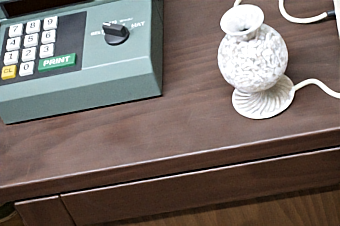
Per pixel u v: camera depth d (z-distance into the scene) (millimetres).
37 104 1203
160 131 1157
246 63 1065
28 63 1201
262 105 1126
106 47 1191
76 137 1188
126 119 1186
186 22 1280
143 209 1194
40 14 1267
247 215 1214
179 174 1149
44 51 1209
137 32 1195
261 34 1071
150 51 1168
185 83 1202
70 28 1235
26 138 1210
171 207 1191
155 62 1185
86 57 1188
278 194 1183
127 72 1168
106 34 1197
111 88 1182
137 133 1165
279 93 1131
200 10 1289
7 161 1191
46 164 1170
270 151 1115
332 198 1189
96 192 1170
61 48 1212
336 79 1139
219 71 1200
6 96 1198
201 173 1144
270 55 1066
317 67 1160
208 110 1160
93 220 1210
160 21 1265
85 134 1187
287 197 1187
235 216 1215
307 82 1141
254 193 1171
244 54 1065
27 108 1208
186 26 1274
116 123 1186
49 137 1201
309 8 1235
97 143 1171
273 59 1068
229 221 1223
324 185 1159
